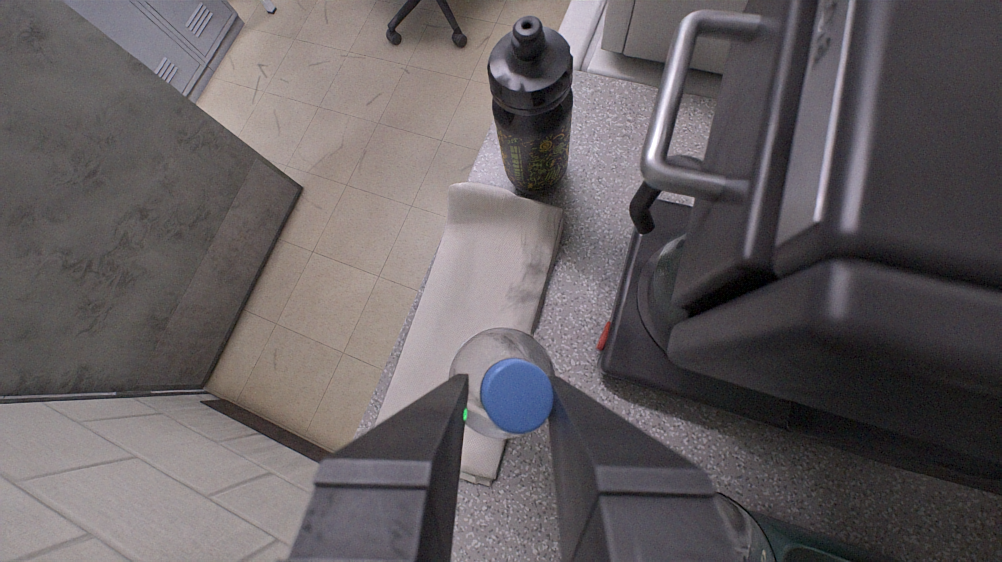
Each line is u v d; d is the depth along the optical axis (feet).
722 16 0.465
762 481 1.111
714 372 0.439
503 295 1.320
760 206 0.327
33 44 2.490
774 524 0.984
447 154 4.872
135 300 3.506
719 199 0.413
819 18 0.322
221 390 4.477
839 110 0.257
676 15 1.366
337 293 4.589
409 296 4.453
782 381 0.359
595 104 1.503
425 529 0.263
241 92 5.622
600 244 1.356
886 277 0.215
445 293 1.345
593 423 0.362
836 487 1.083
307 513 0.252
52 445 2.552
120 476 2.506
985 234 0.212
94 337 3.289
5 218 2.598
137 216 3.323
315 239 4.820
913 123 0.233
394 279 4.533
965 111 0.231
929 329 0.204
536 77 0.914
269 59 5.712
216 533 2.337
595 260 1.344
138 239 3.382
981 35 0.241
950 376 0.206
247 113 5.503
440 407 0.400
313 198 4.981
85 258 3.069
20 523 1.904
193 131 3.546
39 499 2.101
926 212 0.219
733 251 0.333
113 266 3.265
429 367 1.297
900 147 0.231
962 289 0.209
